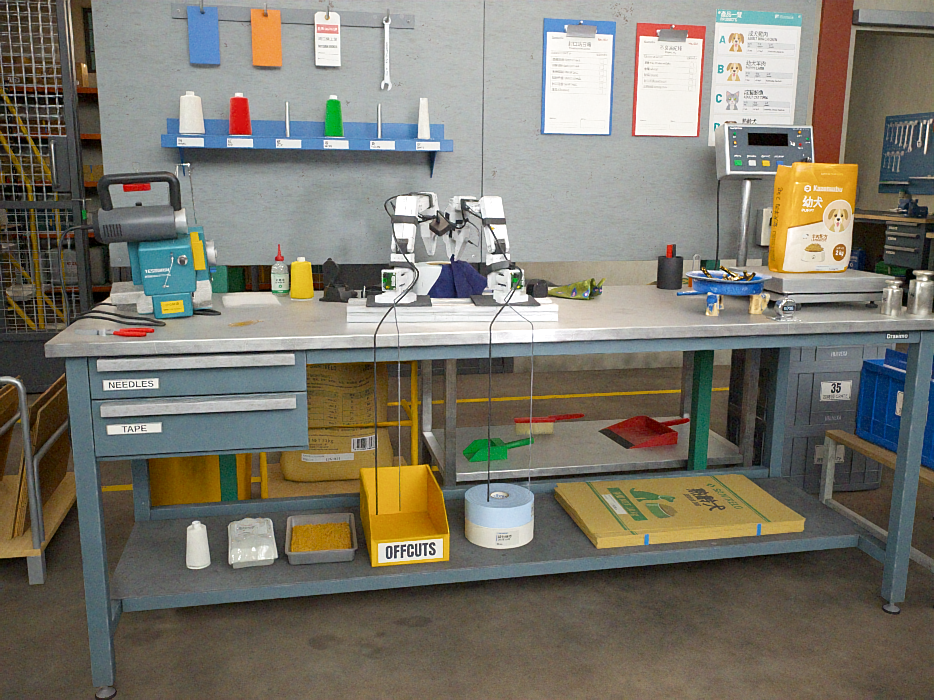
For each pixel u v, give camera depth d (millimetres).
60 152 4510
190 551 2287
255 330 1979
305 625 2354
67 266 8061
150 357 1862
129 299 2106
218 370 1918
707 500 2705
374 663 2176
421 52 2575
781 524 2558
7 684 2071
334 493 3046
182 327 2007
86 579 1948
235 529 2389
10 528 2603
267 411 1959
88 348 1823
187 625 2348
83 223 4670
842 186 2394
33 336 4661
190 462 2913
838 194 2397
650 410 4535
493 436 3387
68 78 4450
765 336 2191
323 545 2404
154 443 1920
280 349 1908
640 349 2125
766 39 2788
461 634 2316
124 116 2440
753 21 2767
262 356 1898
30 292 5046
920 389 2315
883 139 9261
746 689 2082
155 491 2987
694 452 3040
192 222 2534
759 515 2590
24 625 2339
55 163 4467
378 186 2625
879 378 2771
